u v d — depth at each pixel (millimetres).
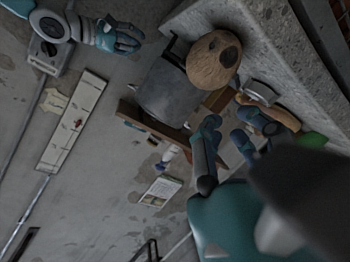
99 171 1016
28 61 608
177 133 920
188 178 1243
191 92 496
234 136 174
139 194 1211
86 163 964
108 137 907
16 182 926
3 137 788
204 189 99
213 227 87
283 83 332
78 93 740
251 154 161
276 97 399
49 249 1286
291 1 241
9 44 625
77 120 803
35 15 318
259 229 62
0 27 600
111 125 873
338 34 269
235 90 653
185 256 2520
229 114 1012
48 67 628
